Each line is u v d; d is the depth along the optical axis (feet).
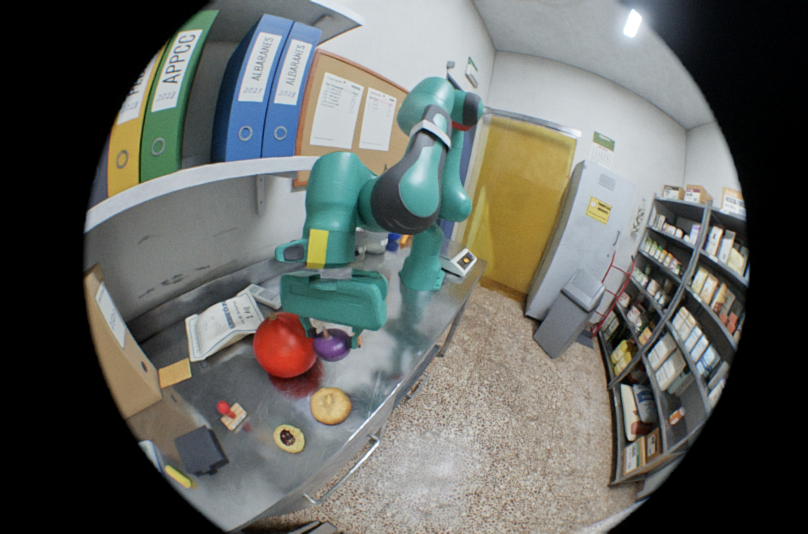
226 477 0.304
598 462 1.736
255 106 0.720
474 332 6.017
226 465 0.383
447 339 4.665
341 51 1.555
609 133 4.276
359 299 0.982
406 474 2.242
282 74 0.725
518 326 6.530
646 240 4.590
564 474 1.830
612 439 2.161
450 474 2.287
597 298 4.178
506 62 5.152
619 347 4.338
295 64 0.743
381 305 0.986
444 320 2.167
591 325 6.774
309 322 1.124
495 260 8.475
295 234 2.413
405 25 1.896
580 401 3.623
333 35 0.972
